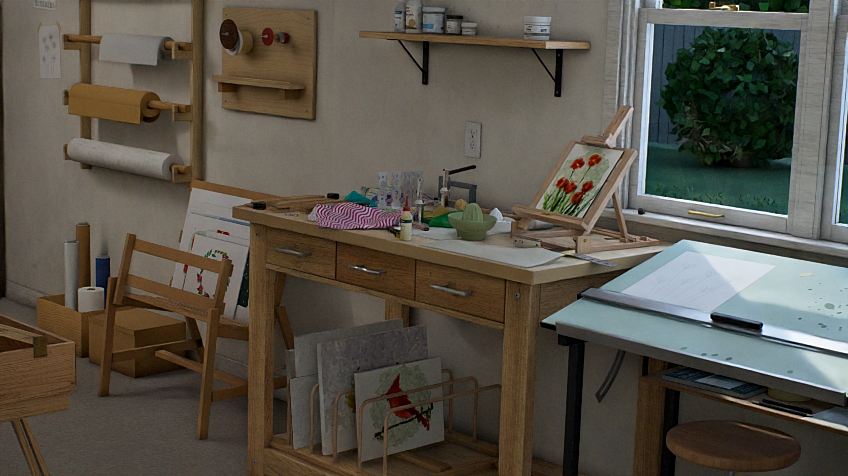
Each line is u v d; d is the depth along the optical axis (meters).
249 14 5.393
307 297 5.321
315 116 5.184
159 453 4.795
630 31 4.098
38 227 6.839
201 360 5.750
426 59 4.715
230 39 5.344
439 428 4.576
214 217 5.425
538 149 4.389
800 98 3.729
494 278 3.683
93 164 6.145
